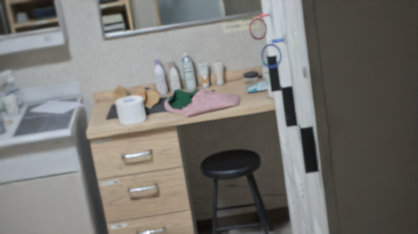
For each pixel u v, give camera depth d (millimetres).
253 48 4147
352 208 1780
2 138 3684
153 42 4111
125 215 3909
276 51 2323
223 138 4274
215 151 4292
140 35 4097
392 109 1721
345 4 1652
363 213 1785
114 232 3931
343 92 1704
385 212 1787
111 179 3853
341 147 1739
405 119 1728
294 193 2467
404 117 1727
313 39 1669
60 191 3763
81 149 3878
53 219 3800
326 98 1706
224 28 4108
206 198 4365
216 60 4154
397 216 1791
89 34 4082
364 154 1746
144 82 4167
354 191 1769
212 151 4291
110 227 3922
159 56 4133
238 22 4103
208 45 4130
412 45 1683
